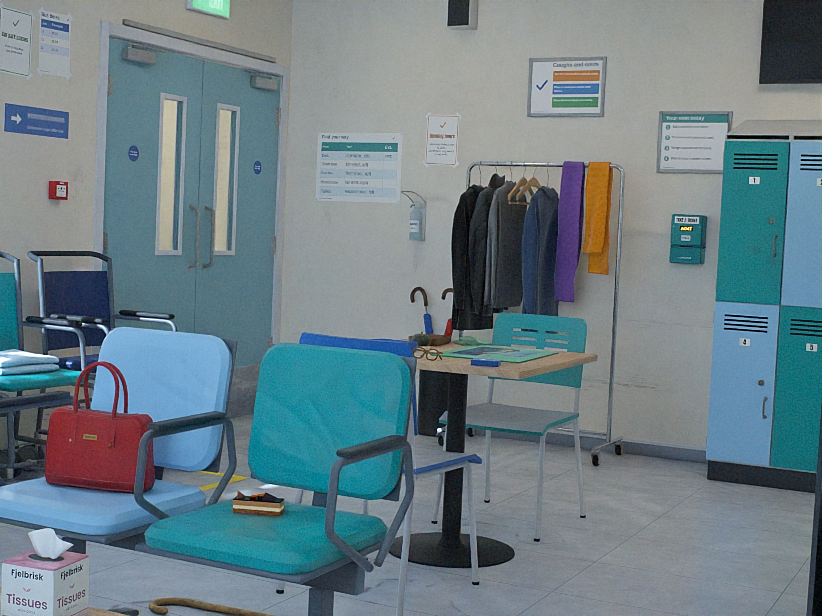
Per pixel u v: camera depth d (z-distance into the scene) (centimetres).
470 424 486.6
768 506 555.1
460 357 431.7
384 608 382.0
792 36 622.1
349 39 748.0
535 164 663.9
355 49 746.3
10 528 457.2
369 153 744.5
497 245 659.0
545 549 462.7
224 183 812.4
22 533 450.9
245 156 731.5
